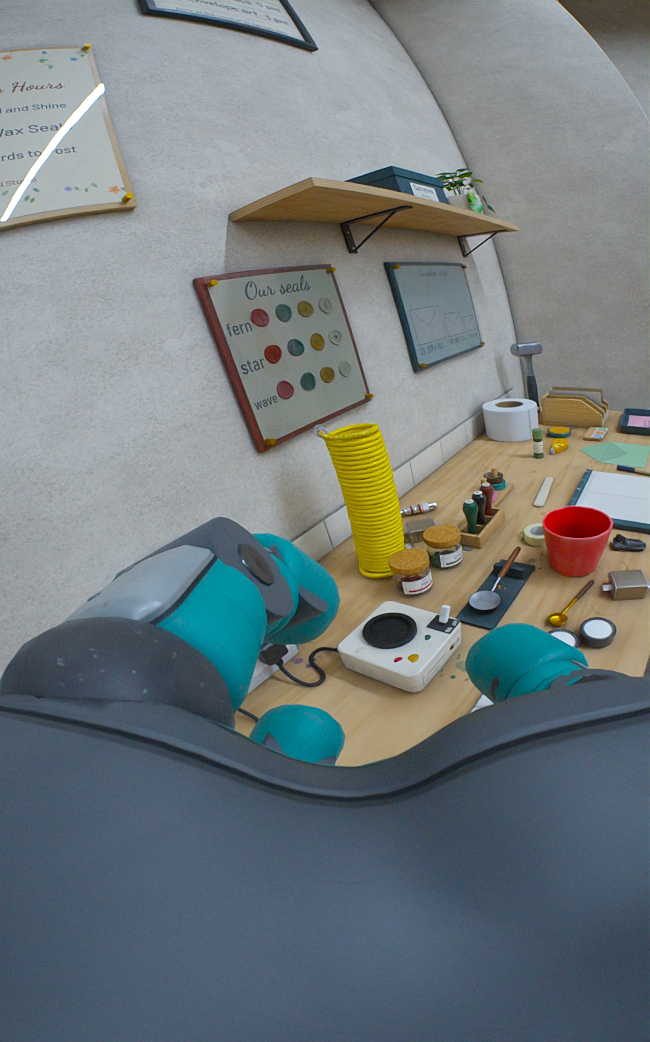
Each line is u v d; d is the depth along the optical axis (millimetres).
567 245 1043
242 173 509
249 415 642
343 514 855
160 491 576
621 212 837
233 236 544
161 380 538
